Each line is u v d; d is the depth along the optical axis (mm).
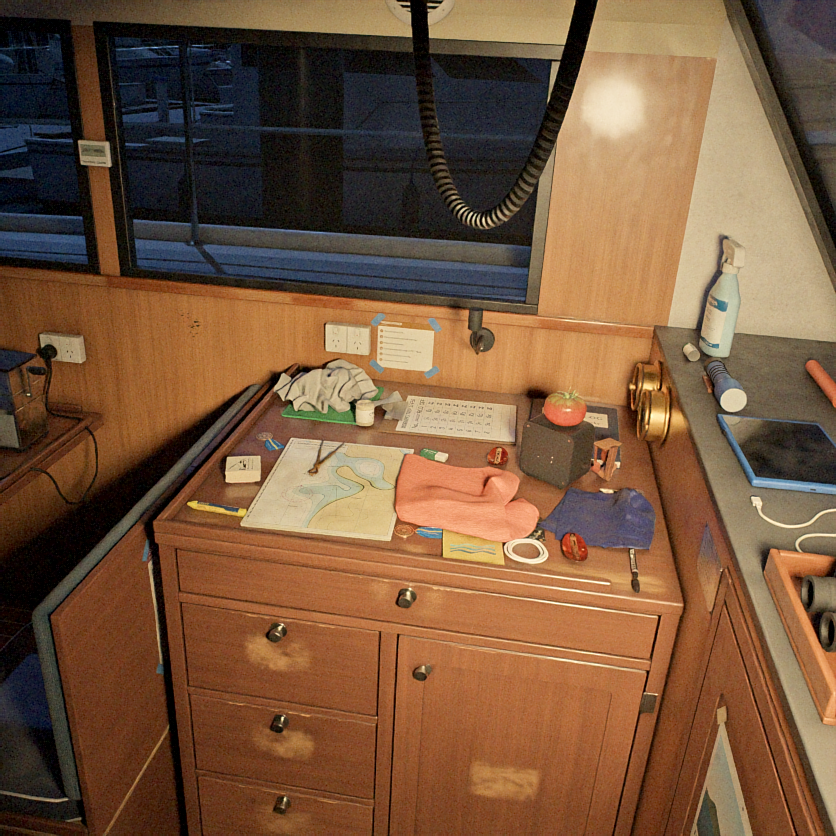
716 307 1703
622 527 1452
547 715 1439
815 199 1700
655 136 1774
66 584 1325
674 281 1895
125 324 2178
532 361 2032
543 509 1538
